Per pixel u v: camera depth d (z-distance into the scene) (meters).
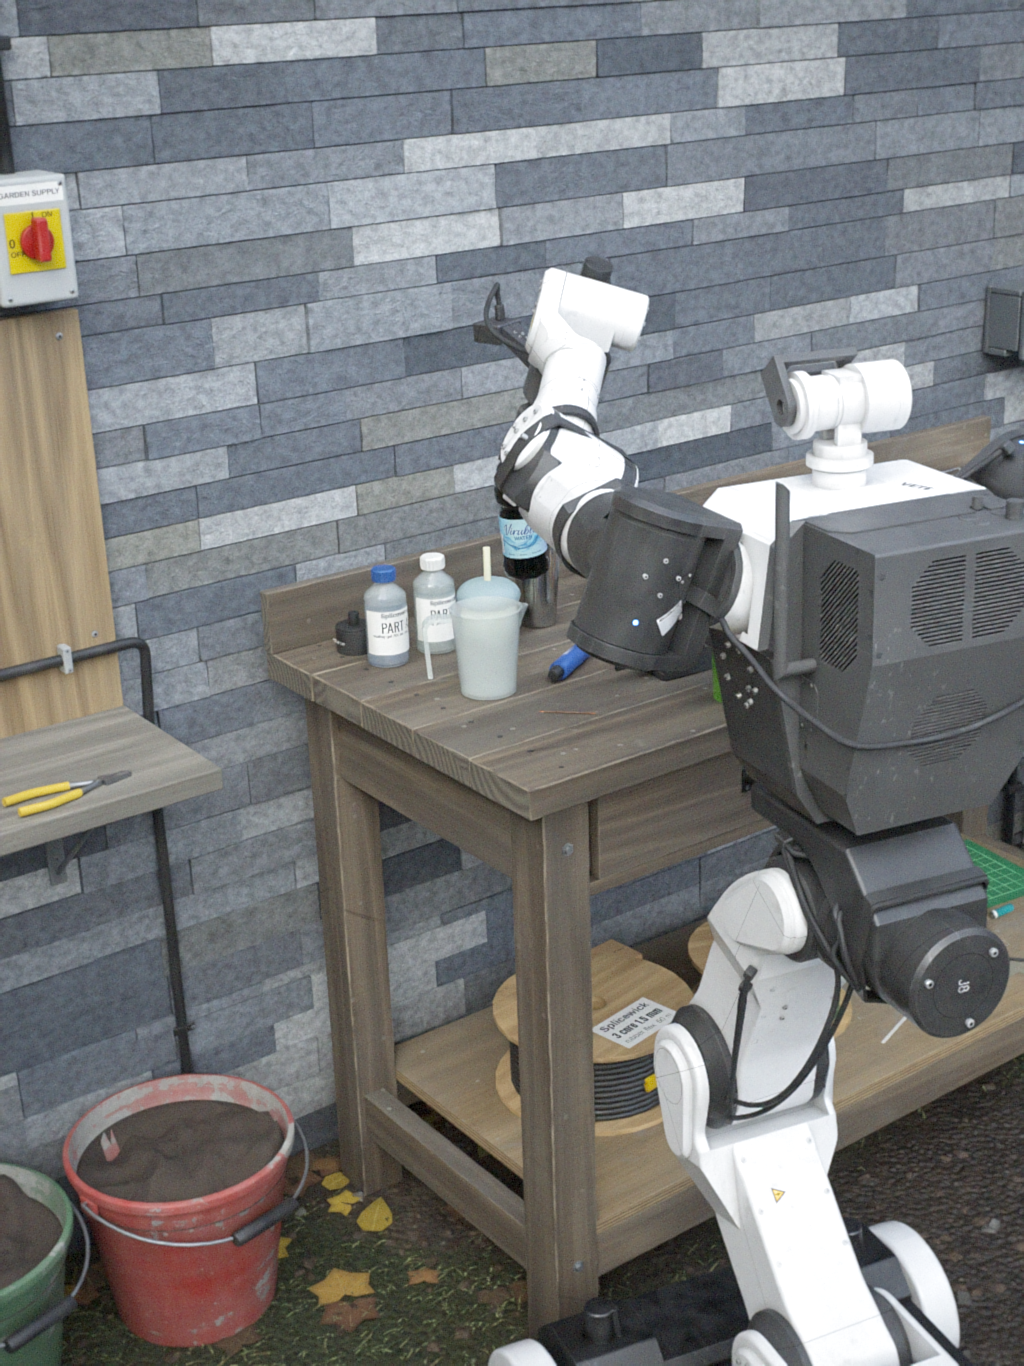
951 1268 2.724
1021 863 3.462
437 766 2.351
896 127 3.211
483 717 2.407
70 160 2.367
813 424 1.748
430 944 3.082
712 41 2.922
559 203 2.832
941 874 1.802
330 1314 2.670
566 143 2.813
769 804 1.914
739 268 3.080
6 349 2.361
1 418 2.381
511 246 2.803
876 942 1.772
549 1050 2.374
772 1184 2.160
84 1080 2.758
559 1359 2.312
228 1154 2.620
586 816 2.299
